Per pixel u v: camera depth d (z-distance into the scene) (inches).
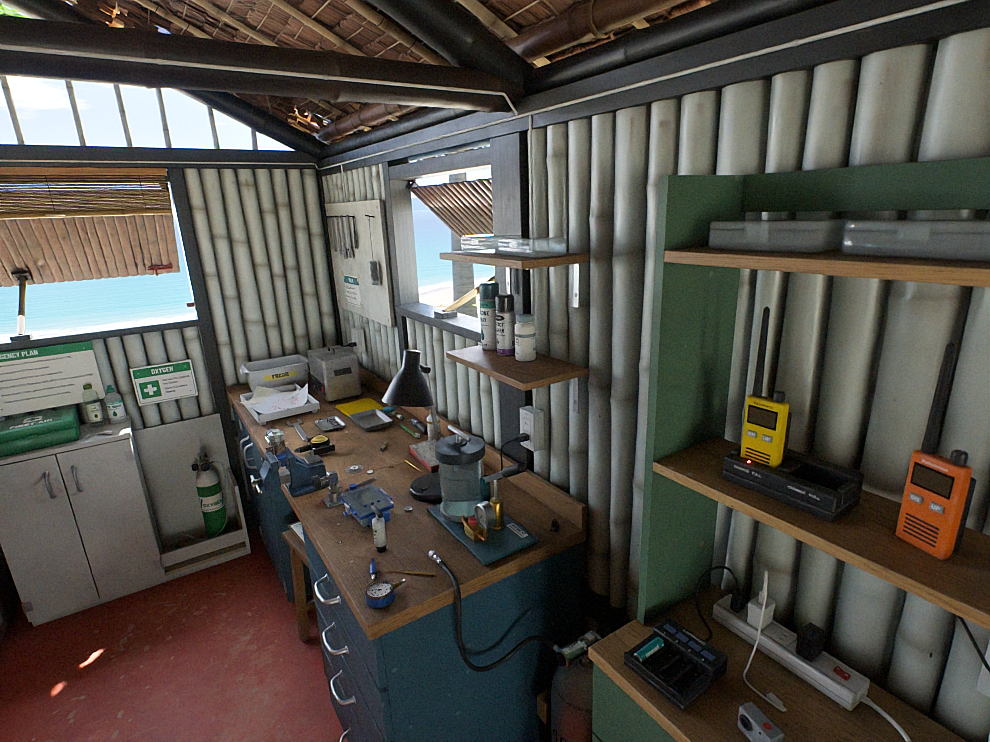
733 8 35.92
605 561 59.02
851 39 30.10
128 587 101.38
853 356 33.68
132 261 113.91
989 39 25.92
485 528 53.59
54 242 102.31
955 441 29.95
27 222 96.60
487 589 53.20
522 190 57.83
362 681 54.54
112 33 37.27
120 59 37.16
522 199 58.09
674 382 36.49
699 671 36.19
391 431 86.34
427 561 54.13
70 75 37.08
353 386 101.42
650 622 41.52
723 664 36.22
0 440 87.09
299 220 114.15
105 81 38.49
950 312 29.43
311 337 121.56
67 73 36.89
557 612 59.95
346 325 119.15
